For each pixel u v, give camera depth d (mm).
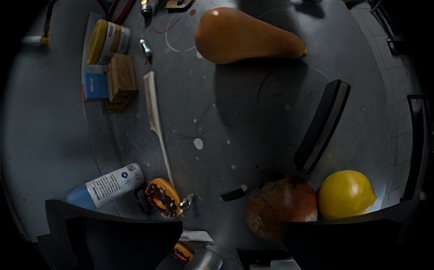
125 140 314
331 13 72
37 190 112
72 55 224
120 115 302
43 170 143
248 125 162
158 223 57
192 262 242
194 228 269
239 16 82
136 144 288
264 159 162
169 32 177
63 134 216
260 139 159
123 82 208
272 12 107
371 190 63
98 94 202
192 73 178
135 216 338
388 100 431
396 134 427
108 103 233
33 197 94
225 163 189
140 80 234
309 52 106
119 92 207
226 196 197
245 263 227
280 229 72
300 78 120
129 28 224
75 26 198
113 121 333
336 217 80
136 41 219
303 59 112
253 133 161
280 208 113
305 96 123
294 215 105
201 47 106
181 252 293
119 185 233
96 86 198
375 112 81
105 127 328
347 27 69
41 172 136
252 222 134
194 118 194
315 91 116
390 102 422
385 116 73
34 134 129
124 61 211
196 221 257
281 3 97
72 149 237
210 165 201
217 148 189
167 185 238
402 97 326
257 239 198
